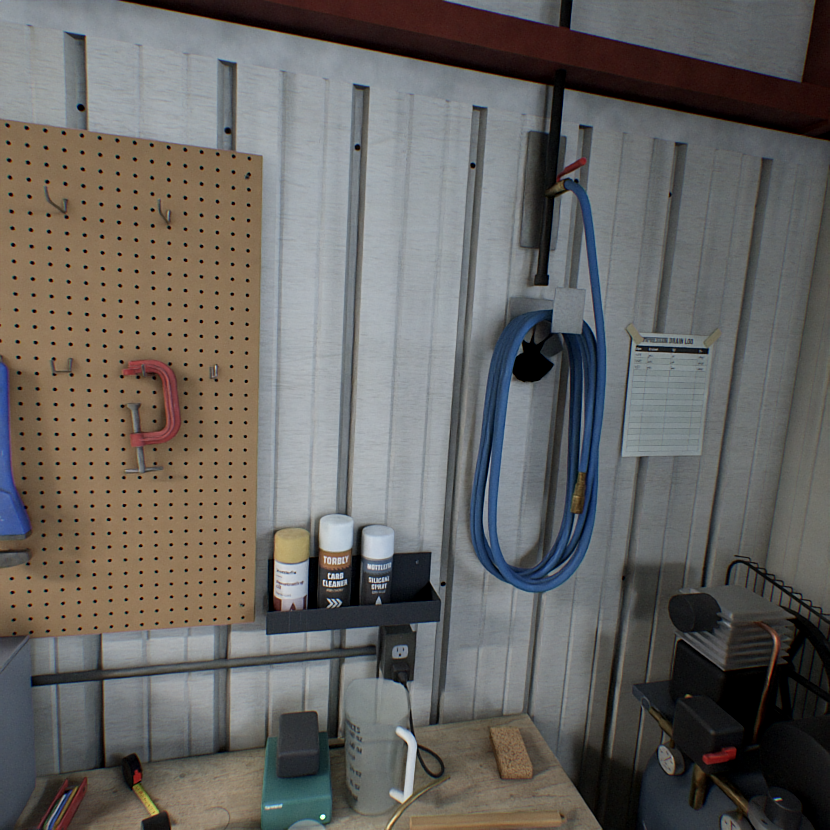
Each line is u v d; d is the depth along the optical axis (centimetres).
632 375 116.7
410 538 109.9
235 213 90.2
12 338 85.0
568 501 110.4
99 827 89.1
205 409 93.8
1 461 84.4
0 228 82.4
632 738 132.9
